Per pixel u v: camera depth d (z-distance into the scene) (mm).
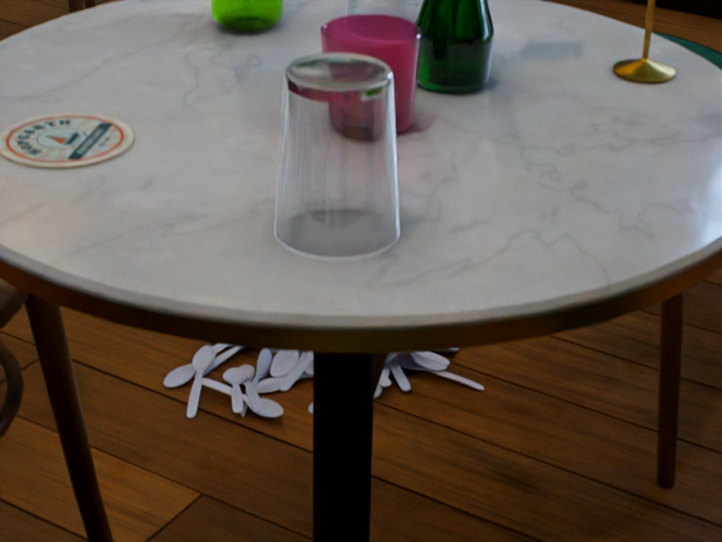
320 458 1147
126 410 1995
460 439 1947
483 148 959
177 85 1049
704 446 1944
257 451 1916
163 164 927
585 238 846
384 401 2025
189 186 899
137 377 2067
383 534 1768
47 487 1837
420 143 965
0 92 1031
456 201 887
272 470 1879
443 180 914
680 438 1959
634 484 1866
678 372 1802
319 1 1226
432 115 1008
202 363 2075
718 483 1871
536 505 1823
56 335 1443
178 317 772
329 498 1160
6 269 823
